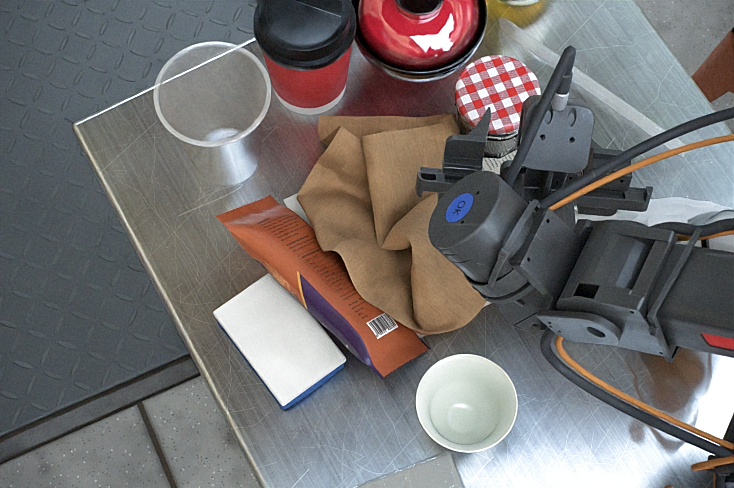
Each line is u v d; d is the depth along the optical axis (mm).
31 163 1781
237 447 1638
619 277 817
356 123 1185
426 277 1084
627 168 879
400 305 1094
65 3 1875
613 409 1088
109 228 1745
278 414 1088
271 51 1094
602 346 1109
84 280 1718
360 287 1087
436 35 1122
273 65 1115
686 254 797
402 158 1124
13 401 1658
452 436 1064
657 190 1162
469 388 1076
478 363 1051
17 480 1622
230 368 1102
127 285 1715
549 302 857
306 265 1083
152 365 1675
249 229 1091
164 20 1864
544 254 852
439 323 1101
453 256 856
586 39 1219
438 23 1123
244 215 1118
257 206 1136
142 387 1665
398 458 1074
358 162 1133
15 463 1630
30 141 1793
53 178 1773
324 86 1139
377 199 1117
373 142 1113
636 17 1228
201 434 1644
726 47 1568
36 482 1621
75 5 1873
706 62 1635
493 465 1071
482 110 1110
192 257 1140
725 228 794
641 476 1068
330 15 1089
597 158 968
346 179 1154
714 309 769
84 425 1652
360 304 1079
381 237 1113
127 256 1730
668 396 1092
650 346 831
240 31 1857
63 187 1768
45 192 1765
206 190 1163
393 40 1124
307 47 1076
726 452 916
